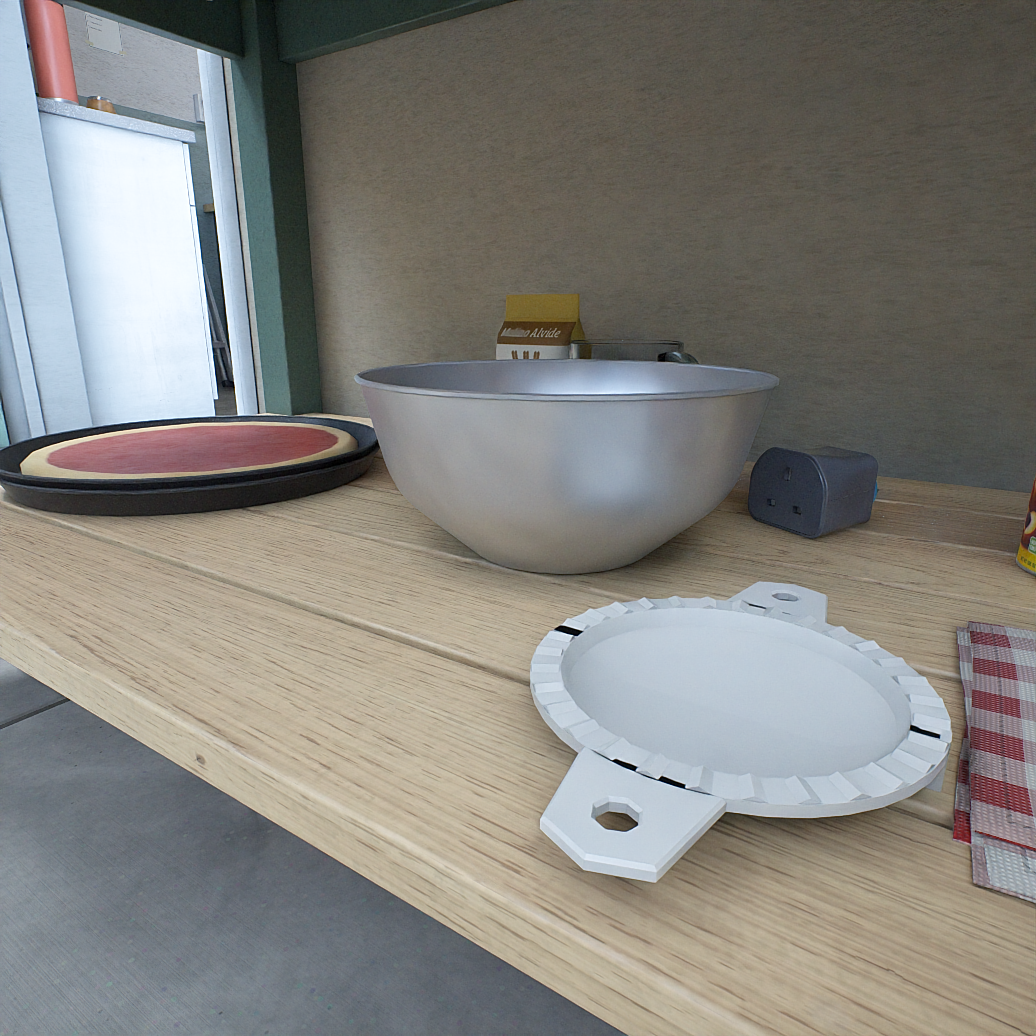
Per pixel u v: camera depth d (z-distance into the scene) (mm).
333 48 858
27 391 1738
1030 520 400
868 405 654
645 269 741
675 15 667
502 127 794
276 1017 378
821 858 190
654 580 388
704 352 728
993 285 581
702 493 352
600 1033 369
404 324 943
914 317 617
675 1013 155
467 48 795
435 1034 369
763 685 273
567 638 277
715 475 352
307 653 304
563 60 737
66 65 1824
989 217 572
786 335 679
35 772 579
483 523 352
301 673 288
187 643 313
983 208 573
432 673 288
